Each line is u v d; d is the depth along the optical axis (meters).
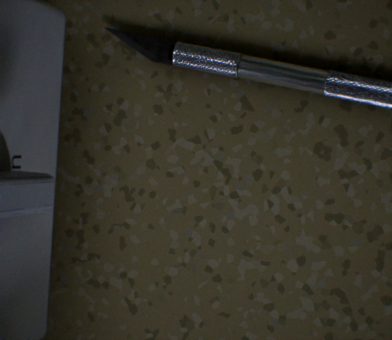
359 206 0.220
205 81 0.234
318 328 0.225
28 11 0.207
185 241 0.237
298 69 0.217
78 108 0.247
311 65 0.223
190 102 0.235
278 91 0.227
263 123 0.228
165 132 0.238
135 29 0.240
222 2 0.231
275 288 0.228
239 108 0.230
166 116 0.238
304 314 0.226
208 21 0.233
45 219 0.227
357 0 0.219
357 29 0.219
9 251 0.207
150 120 0.240
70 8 0.247
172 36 0.237
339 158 0.221
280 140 0.227
